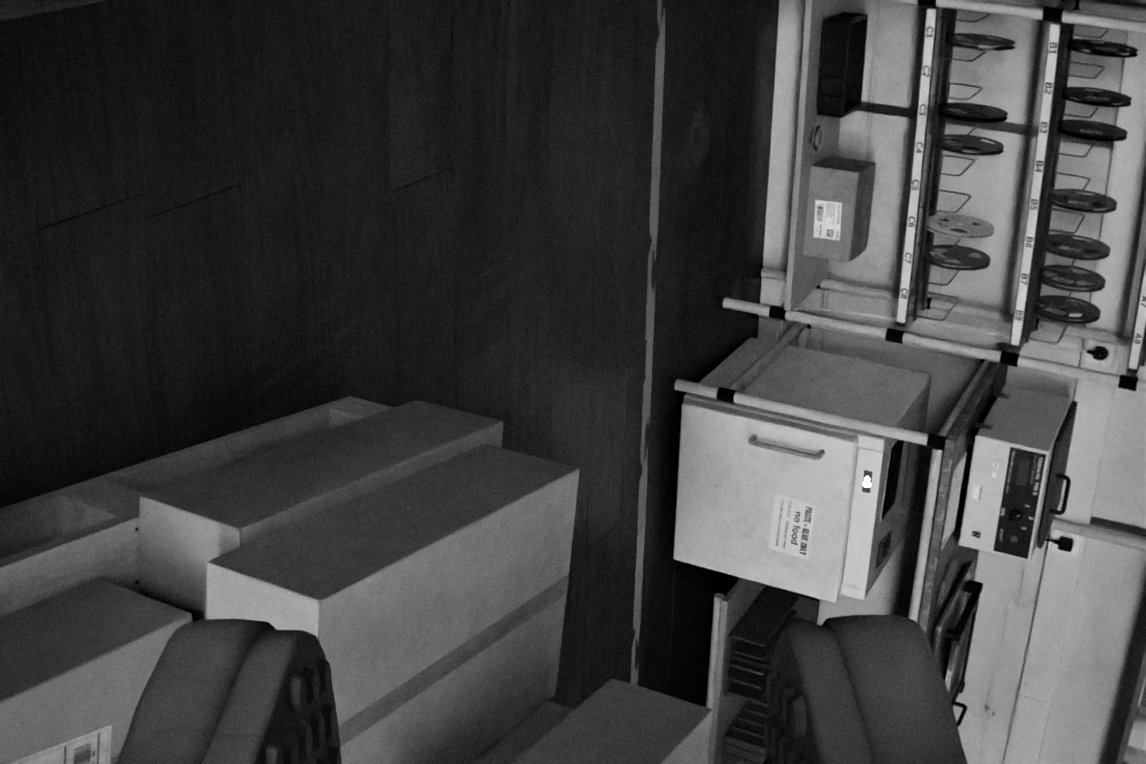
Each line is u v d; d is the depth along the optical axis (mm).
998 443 3281
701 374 3695
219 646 96
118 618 1476
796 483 3417
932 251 3503
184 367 1856
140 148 1695
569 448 3034
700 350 3652
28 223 1554
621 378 3215
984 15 3438
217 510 1592
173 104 1731
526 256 2679
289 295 2036
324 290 2112
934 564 3262
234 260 1906
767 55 3675
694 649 4129
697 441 3513
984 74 3492
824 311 3945
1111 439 3658
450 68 2301
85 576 1555
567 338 2915
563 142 2721
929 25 3198
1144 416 3591
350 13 2024
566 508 1944
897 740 85
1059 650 3912
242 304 1941
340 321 2167
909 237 3407
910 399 3544
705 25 3250
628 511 3421
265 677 94
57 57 1539
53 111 1552
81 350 1674
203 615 1597
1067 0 3184
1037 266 3286
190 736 87
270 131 1918
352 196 2127
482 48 2378
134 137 1681
